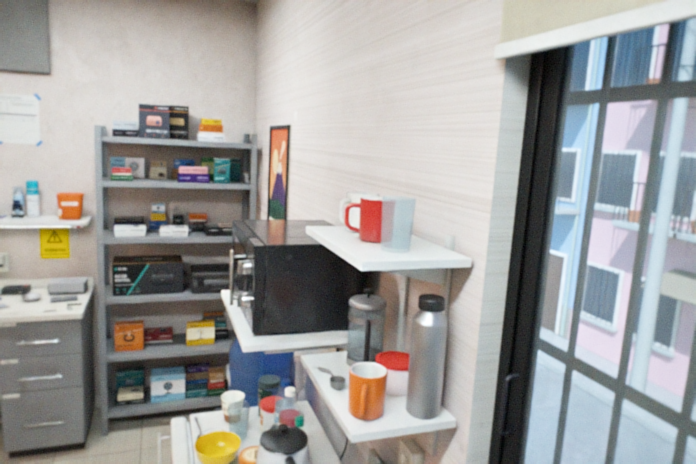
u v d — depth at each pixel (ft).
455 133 3.727
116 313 11.304
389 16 4.781
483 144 3.406
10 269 10.483
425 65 4.141
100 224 9.776
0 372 9.129
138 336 10.618
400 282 4.589
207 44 10.986
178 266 10.601
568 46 3.005
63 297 9.972
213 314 11.558
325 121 6.632
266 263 4.567
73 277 10.896
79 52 10.236
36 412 9.438
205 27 10.916
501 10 3.221
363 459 5.445
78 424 9.718
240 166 11.646
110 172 10.788
